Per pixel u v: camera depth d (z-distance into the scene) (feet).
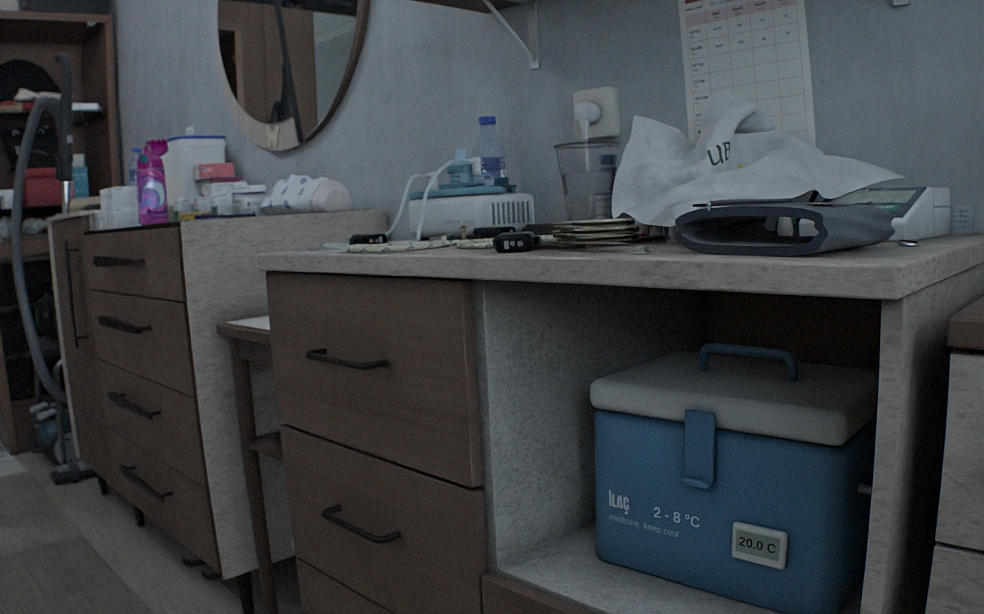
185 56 8.123
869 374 2.619
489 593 2.842
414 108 5.351
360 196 5.953
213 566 5.030
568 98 4.355
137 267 5.314
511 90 4.665
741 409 2.406
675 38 3.792
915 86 2.966
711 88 3.688
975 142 2.819
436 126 5.207
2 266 8.895
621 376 2.856
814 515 2.260
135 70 9.358
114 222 6.041
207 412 4.762
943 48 2.850
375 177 5.781
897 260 1.723
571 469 3.172
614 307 3.307
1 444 9.593
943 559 1.713
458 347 2.780
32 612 5.120
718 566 2.528
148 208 5.848
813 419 2.235
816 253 2.032
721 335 3.756
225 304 4.813
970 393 1.635
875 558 1.808
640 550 2.755
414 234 4.201
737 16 3.520
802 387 2.512
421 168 5.378
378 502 3.306
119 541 6.491
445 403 2.876
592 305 3.198
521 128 4.649
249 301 4.933
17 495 7.639
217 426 4.816
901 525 1.852
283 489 5.186
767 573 2.396
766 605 2.409
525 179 4.683
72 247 6.670
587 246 2.687
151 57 8.896
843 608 2.362
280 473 5.164
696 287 2.004
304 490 3.790
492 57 4.742
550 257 2.368
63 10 9.112
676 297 3.657
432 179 4.169
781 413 2.310
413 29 5.252
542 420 3.022
